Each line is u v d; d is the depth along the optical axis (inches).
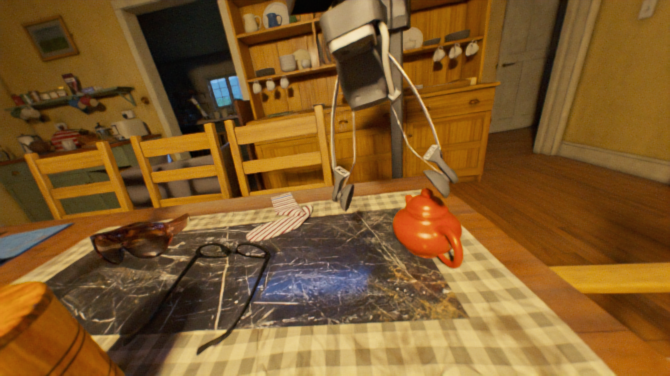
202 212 23.00
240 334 9.79
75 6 81.40
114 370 7.67
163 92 96.18
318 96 87.70
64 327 6.36
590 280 12.92
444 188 9.15
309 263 13.17
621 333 7.64
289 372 8.12
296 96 88.19
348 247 13.96
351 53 8.59
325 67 73.68
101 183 40.60
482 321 8.67
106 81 91.39
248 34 71.20
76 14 82.40
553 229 52.57
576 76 80.29
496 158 98.60
